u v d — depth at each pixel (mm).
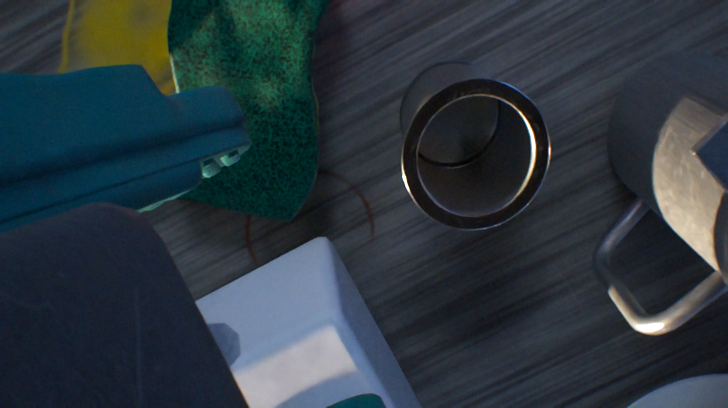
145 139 95
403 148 315
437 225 403
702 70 341
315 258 373
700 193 292
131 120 94
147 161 95
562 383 440
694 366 441
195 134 108
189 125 107
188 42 339
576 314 425
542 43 373
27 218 74
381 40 369
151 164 95
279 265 383
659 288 423
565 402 445
